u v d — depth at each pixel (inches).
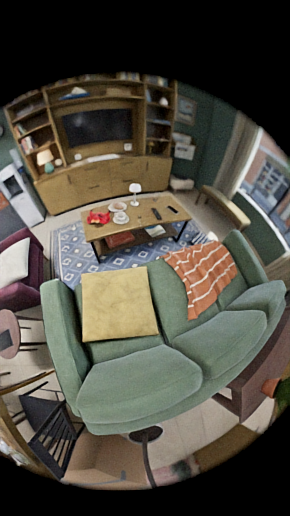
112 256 54.89
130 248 56.01
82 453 11.46
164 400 9.31
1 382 31.56
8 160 27.46
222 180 46.64
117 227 38.76
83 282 27.57
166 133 35.24
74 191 57.70
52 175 42.97
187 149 43.15
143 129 31.79
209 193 53.31
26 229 35.83
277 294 12.11
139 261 53.16
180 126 29.95
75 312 30.08
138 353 21.87
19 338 23.77
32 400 18.58
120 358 22.64
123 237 49.82
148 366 16.08
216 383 10.45
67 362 18.92
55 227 66.30
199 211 67.28
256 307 15.21
